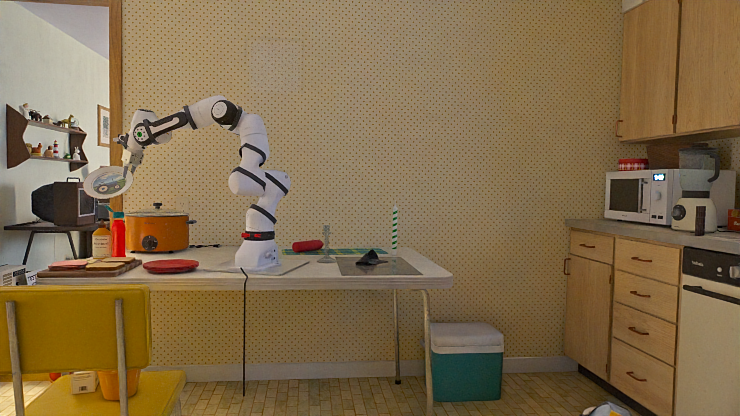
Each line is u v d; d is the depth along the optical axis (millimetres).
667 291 2078
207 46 2583
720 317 1810
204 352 2655
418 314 2789
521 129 2811
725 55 2135
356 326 2749
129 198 2571
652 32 2594
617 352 2406
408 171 2743
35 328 1174
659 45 2540
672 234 2019
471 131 2776
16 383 1178
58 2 2575
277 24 2621
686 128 2350
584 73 2841
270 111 2637
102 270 1728
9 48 3650
